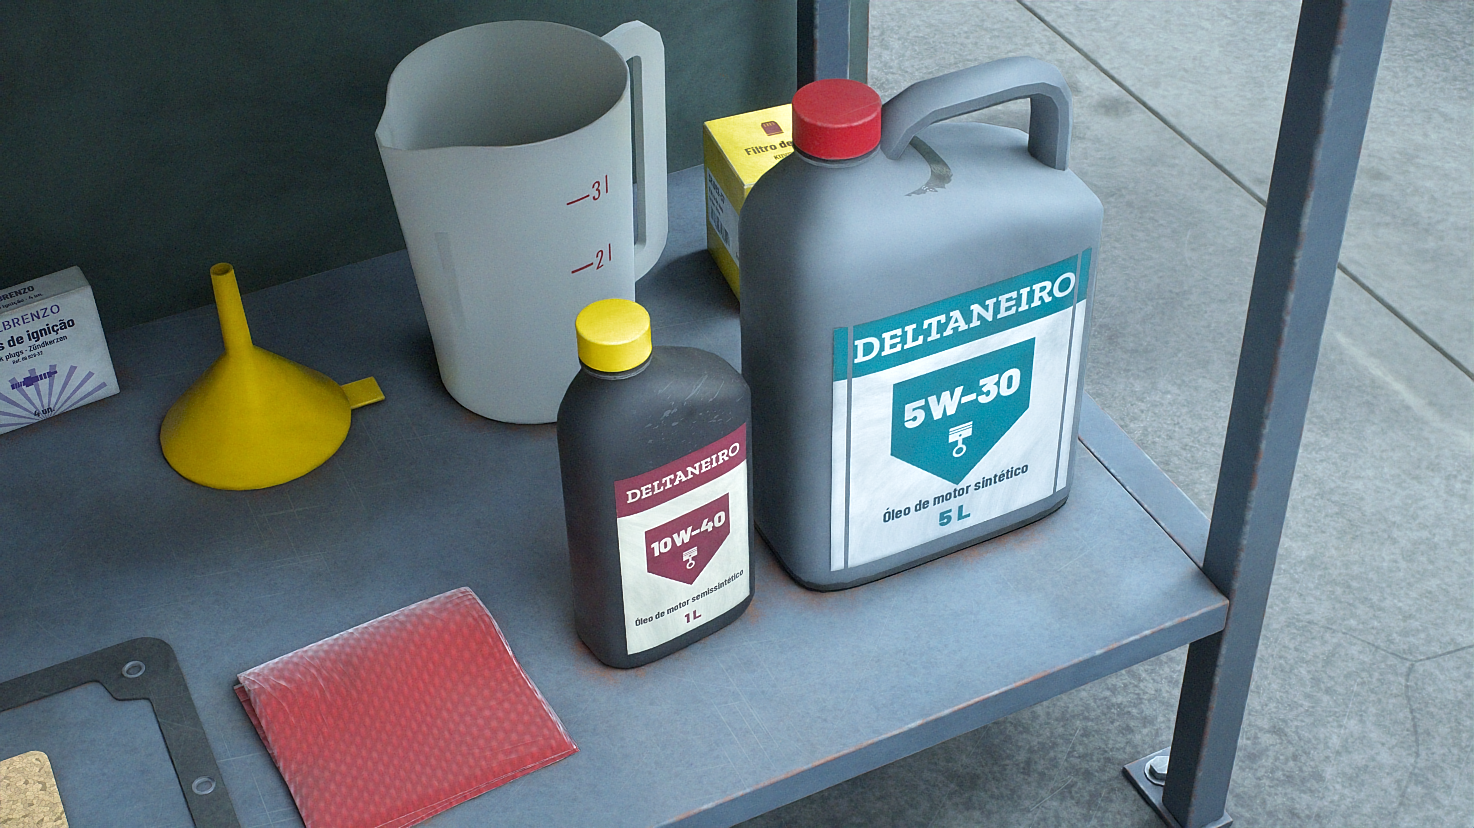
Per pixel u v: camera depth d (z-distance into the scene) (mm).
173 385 1359
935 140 1113
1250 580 1188
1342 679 1436
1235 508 1157
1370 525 1553
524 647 1174
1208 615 1190
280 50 1373
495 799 1091
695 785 1096
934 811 1356
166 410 1340
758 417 1171
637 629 1137
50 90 1317
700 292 1425
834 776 1119
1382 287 1776
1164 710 1418
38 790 1097
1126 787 1368
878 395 1111
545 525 1250
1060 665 1156
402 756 1107
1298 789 1364
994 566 1216
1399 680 1435
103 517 1263
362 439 1314
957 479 1181
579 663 1164
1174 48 2083
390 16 1394
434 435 1316
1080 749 1393
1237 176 1908
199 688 1155
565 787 1097
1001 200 1081
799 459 1138
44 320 1294
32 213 1362
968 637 1173
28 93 1312
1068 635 1173
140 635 1187
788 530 1184
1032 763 1385
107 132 1352
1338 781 1368
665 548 1109
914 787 1371
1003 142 1136
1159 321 1746
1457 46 2075
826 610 1192
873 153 1052
